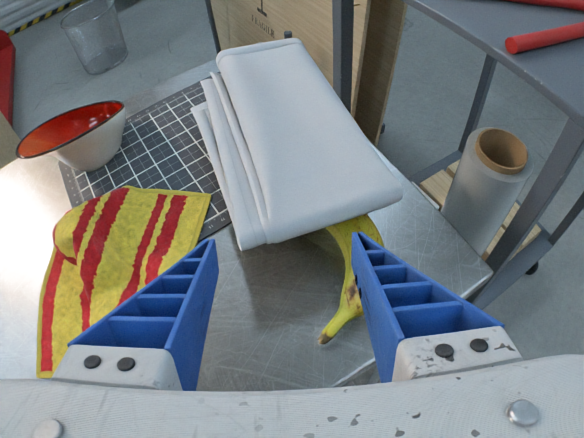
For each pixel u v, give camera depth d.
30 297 0.336
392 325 0.093
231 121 0.363
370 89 1.018
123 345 0.102
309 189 0.303
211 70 0.513
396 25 0.823
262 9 1.117
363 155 0.318
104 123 0.373
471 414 0.057
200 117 0.391
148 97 0.492
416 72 1.561
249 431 0.057
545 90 0.298
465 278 0.321
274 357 0.297
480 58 1.619
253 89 0.364
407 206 0.367
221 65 0.396
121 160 0.426
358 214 0.303
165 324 0.099
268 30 1.145
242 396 0.065
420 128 1.370
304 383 0.284
